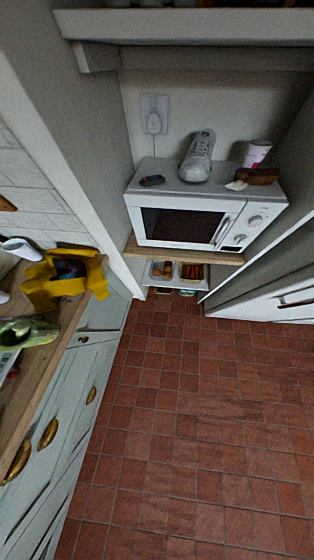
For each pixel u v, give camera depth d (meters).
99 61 0.275
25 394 0.336
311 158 0.334
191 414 0.960
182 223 0.459
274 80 0.358
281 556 0.688
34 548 0.488
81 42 0.230
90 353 0.650
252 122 0.431
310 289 0.410
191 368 1.100
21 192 0.324
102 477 0.814
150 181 0.380
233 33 0.199
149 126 0.444
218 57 0.327
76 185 0.301
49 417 0.450
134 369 1.095
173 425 0.931
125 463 0.842
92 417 0.801
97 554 0.688
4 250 0.460
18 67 0.171
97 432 0.910
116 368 1.097
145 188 0.384
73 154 0.271
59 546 0.698
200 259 0.579
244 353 1.158
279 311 0.751
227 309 0.843
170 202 0.381
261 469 0.833
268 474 0.824
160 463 0.843
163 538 0.712
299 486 0.801
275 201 0.356
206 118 0.432
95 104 0.309
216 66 0.339
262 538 0.714
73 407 0.593
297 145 0.385
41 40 0.191
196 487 0.798
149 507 0.761
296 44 0.265
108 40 0.232
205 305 1.300
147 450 0.870
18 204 0.360
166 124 0.448
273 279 0.486
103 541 0.706
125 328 1.258
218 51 0.321
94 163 0.335
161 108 0.417
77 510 0.754
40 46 0.191
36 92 0.194
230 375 1.078
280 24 0.190
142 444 0.884
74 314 0.441
